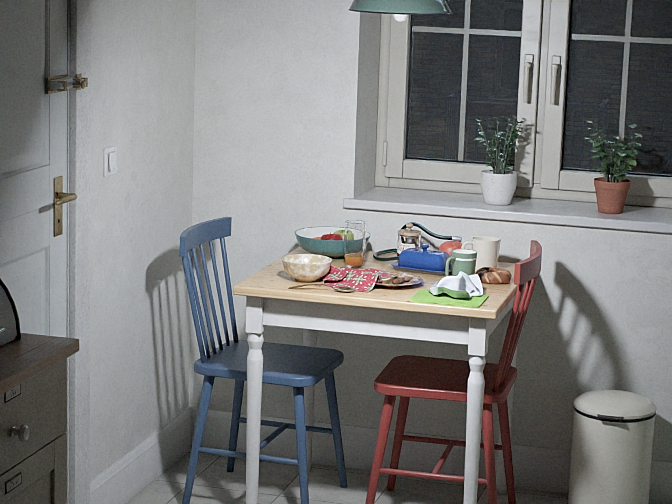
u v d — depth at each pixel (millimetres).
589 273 5075
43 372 3329
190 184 5362
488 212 5103
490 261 4918
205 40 5283
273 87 5248
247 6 5225
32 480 3320
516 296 4614
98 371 4744
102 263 4707
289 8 5188
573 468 4954
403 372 4871
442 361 5012
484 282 4777
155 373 5193
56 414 3408
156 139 5036
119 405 4921
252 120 5287
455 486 5238
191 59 5275
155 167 5048
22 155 4160
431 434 5308
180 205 5288
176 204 5252
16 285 4186
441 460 4878
